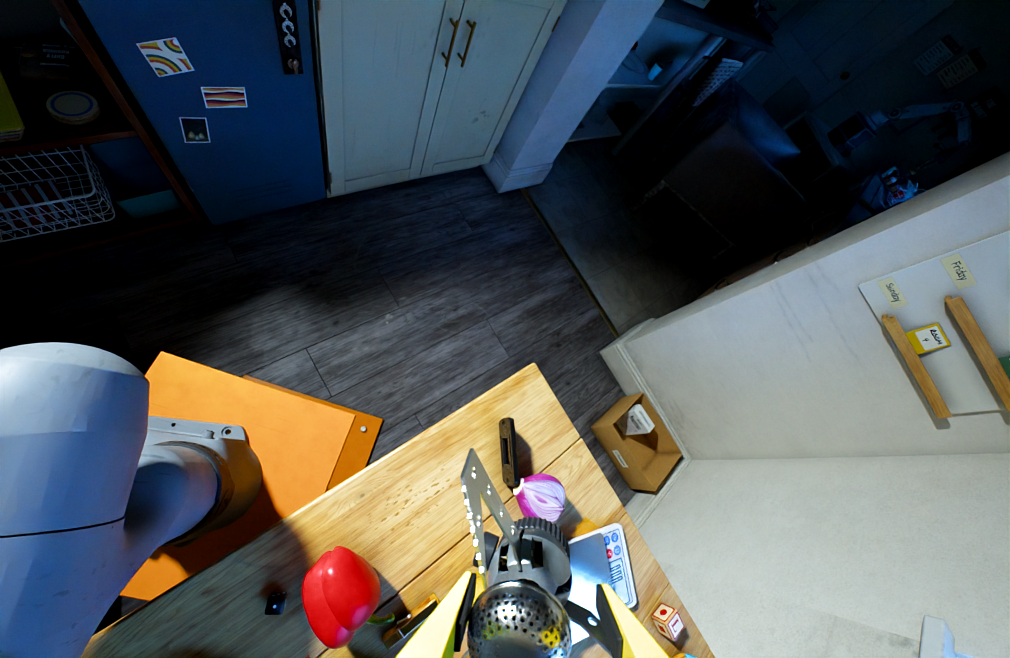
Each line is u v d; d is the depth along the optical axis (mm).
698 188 1786
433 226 1442
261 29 631
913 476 755
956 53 1923
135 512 261
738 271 1859
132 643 274
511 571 127
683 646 513
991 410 654
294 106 822
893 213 772
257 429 519
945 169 2201
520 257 1589
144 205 846
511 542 123
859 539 707
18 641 150
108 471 202
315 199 1172
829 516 807
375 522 399
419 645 81
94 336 841
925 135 2208
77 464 185
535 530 146
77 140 608
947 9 1876
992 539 544
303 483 522
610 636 99
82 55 636
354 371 1122
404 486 426
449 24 849
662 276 2018
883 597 578
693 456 1436
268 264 1108
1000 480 620
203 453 378
